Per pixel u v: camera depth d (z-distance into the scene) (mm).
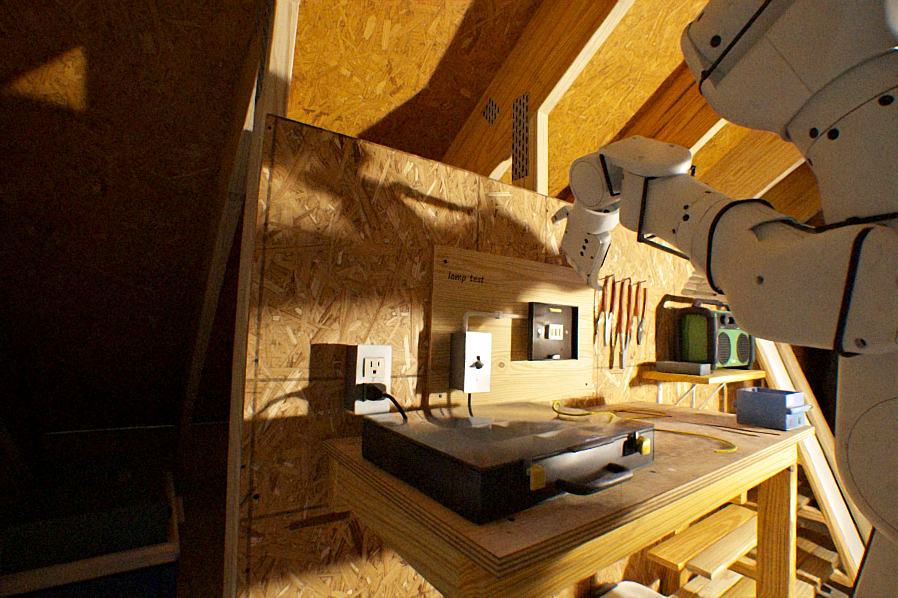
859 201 277
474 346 773
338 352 690
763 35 320
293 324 650
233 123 979
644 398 1210
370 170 738
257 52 769
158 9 807
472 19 1018
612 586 1040
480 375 778
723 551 1113
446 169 834
